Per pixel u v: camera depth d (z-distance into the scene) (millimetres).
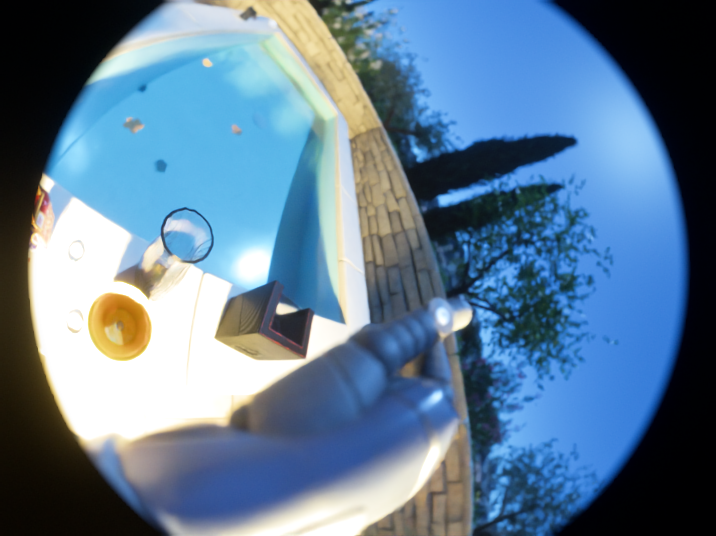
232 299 385
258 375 390
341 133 1844
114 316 154
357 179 2425
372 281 1734
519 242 3279
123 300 160
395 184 2081
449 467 857
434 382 60
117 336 150
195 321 303
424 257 1606
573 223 2191
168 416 404
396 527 706
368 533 730
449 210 6117
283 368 466
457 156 4745
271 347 311
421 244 1642
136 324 186
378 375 53
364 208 2146
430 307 80
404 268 1666
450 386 58
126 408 272
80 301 104
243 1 732
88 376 188
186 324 281
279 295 335
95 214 138
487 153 4428
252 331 276
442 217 6253
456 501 690
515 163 4325
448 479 811
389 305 1574
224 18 381
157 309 235
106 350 107
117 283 133
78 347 83
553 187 4812
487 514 44029
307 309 401
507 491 2408
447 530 579
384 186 2145
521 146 4100
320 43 1552
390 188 2098
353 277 1059
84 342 96
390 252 1770
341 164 1477
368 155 2553
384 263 1768
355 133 2968
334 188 1318
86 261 122
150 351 200
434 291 1513
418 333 70
